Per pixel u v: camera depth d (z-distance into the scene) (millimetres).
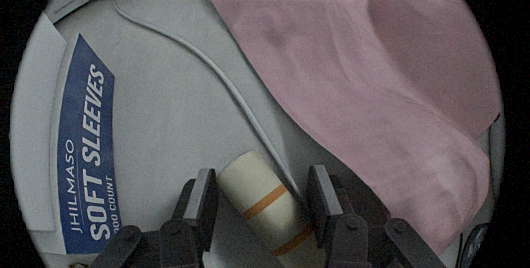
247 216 102
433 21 125
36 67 61
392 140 105
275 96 139
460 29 109
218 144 133
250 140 134
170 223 74
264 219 97
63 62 86
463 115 125
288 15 145
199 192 94
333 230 77
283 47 147
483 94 106
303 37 146
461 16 107
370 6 169
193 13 167
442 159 91
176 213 87
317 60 146
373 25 164
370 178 99
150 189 124
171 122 137
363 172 101
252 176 102
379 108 121
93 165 102
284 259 95
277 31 147
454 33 114
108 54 155
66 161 77
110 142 128
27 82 55
